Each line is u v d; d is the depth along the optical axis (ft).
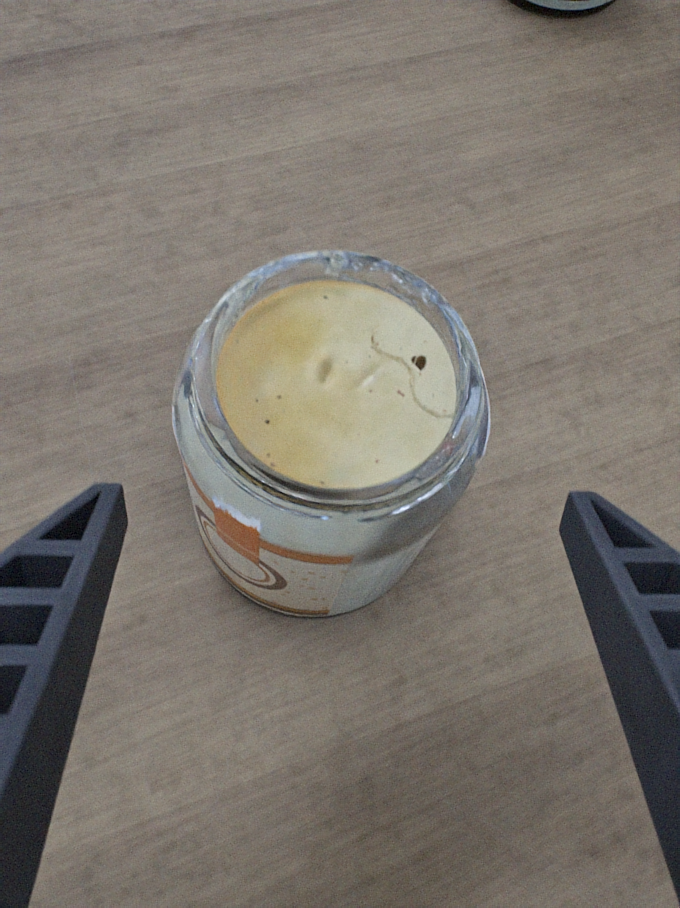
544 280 0.918
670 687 0.314
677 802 0.304
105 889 0.629
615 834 0.687
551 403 0.853
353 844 0.661
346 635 0.730
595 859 0.677
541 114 1.025
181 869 0.640
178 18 1.022
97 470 0.767
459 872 0.661
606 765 0.709
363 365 0.523
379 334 0.533
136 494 0.761
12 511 0.742
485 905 0.654
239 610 0.728
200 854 0.646
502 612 0.755
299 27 1.040
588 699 0.731
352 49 1.034
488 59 1.055
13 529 0.735
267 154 0.948
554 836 0.681
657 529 0.807
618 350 0.890
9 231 0.865
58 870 0.630
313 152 0.957
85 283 0.849
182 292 0.858
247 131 0.959
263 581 0.614
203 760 0.674
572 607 0.764
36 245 0.861
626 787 0.703
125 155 0.924
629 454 0.838
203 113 0.962
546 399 0.854
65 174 0.903
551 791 0.695
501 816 0.682
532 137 1.007
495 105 1.022
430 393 0.521
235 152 0.944
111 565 0.402
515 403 0.848
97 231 0.877
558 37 1.087
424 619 0.744
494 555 0.777
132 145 0.931
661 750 0.318
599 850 0.680
